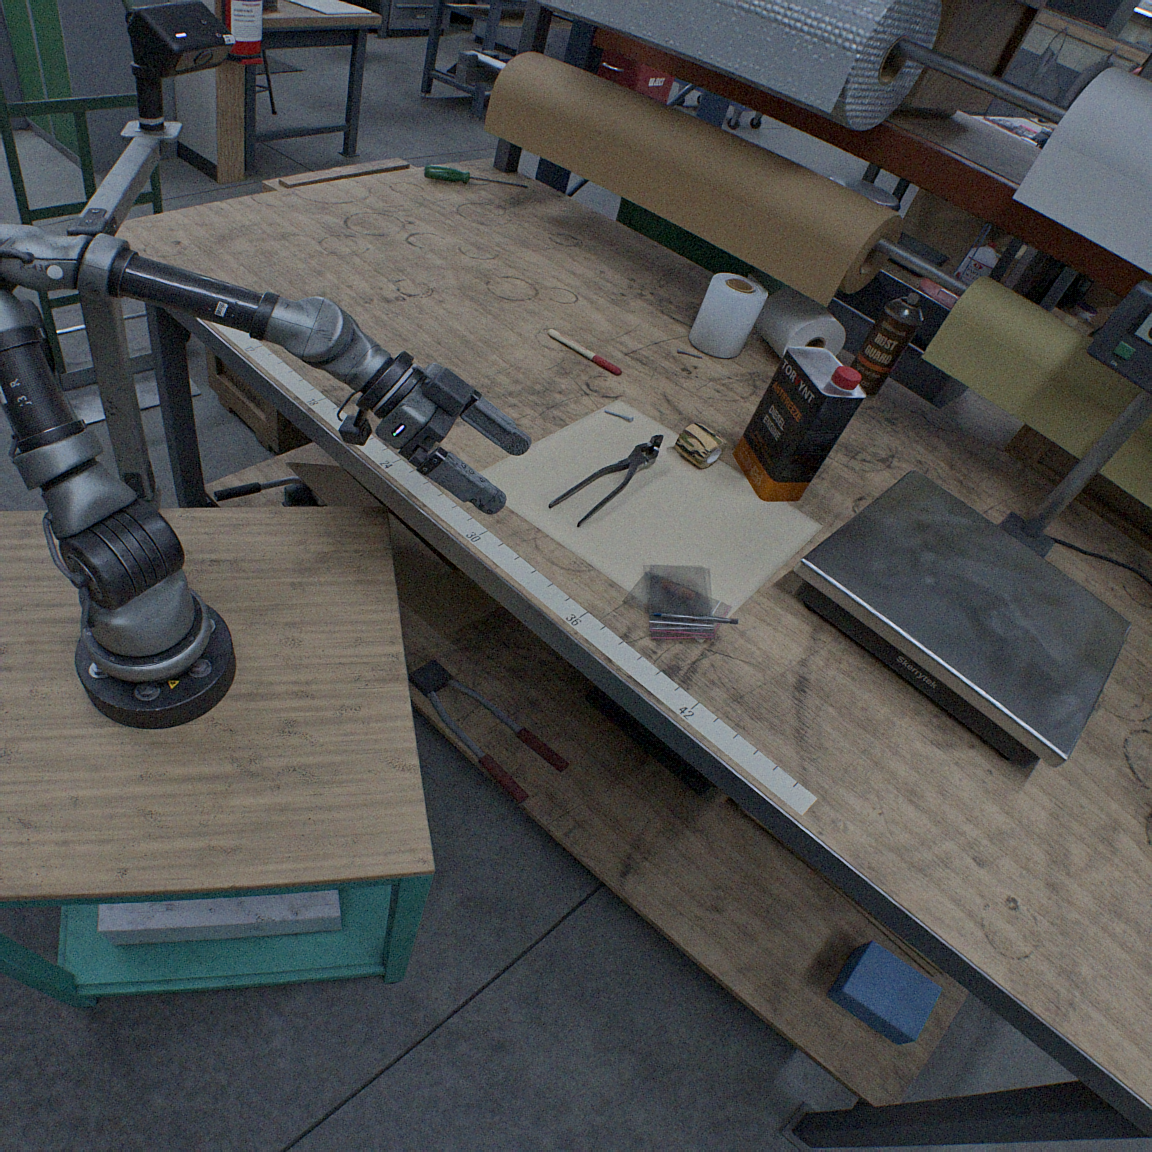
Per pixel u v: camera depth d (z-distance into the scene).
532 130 1.314
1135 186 0.769
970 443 1.278
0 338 0.585
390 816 0.805
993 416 1.708
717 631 0.864
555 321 1.238
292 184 2.182
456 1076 1.231
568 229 1.500
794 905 1.361
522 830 1.582
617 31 1.133
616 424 1.081
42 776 0.737
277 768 0.811
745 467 1.062
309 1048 1.209
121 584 0.661
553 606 0.837
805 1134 1.223
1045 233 1.107
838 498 1.080
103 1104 1.067
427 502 0.901
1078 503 1.236
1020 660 0.827
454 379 0.711
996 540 0.970
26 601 0.869
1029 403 1.023
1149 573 1.149
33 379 0.610
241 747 0.817
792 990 1.249
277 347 1.044
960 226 3.849
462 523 0.891
